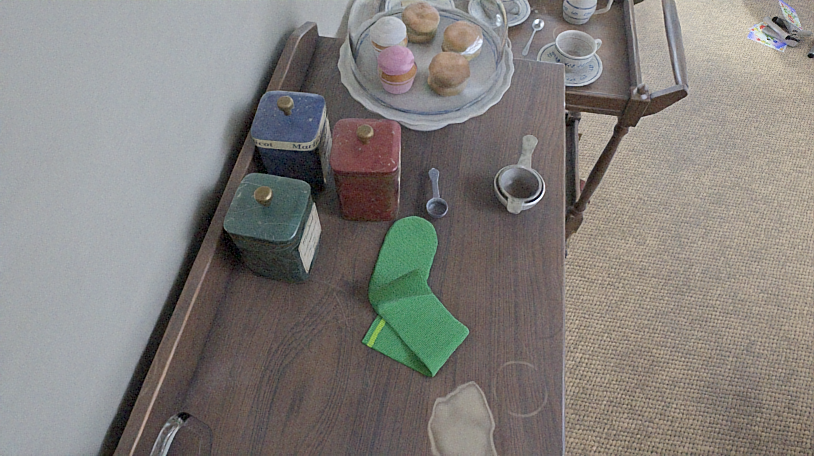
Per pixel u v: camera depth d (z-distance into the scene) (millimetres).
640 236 1776
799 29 2313
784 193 1874
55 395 465
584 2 1220
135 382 592
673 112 2078
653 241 1766
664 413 1472
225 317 684
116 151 501
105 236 503
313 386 639
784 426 1456
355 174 665
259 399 630
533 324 682
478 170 814
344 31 1328
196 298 621
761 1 2454
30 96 392
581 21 1264
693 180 1902
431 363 638
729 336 1592
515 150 836
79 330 485
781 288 1678
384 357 658
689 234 1781
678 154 1965
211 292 661
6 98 372
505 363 655
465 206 779
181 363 607
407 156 828
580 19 1256
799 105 2103
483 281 714
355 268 723
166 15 551
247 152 734
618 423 1457
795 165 1941
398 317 680
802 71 2206
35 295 425
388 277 713
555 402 631
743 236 1779
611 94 1104
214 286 667
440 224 762
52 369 457
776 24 2258
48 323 444
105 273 511
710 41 2302
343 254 735
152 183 569
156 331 621
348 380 643
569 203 1555
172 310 653
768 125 2045
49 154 419
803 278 1697
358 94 760
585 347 1571
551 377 646
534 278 717
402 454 599
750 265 1720
